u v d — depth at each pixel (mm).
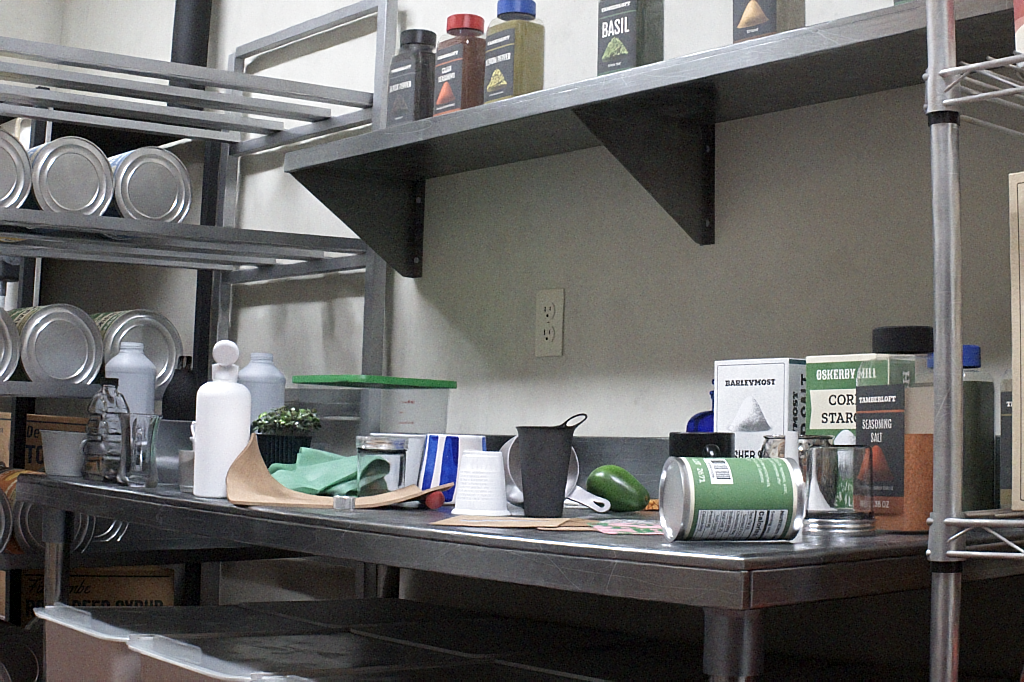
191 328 3498
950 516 1198
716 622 1196
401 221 2846
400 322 2862
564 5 2631
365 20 3110
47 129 3209
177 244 2837
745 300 2216
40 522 2391
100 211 2550
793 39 1824
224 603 3221
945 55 1277
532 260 2596
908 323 1989
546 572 1315
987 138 1936
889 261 2029
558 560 1305
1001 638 1796
